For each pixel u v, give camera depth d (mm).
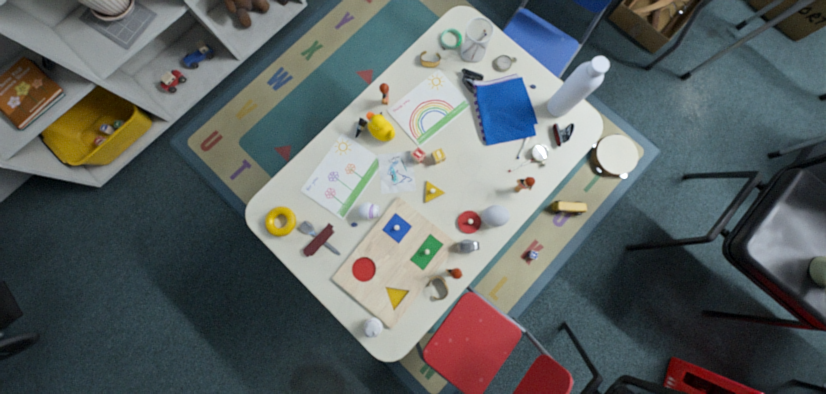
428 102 929
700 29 1566
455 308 1047
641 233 1402
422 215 866
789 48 1553
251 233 1389
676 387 1242
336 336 1323
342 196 883
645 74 1525
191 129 1457
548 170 902
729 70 1532
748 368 1316
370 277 845
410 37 1540
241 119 1466
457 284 849
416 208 881
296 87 1494
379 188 889
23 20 978
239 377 1295
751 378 1310
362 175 893
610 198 1420
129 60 1385
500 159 906
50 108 1074
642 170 1442
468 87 926
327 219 874
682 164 1454
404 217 865
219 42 1471
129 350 1308
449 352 1029
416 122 919
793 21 1513
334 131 915
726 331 1339
